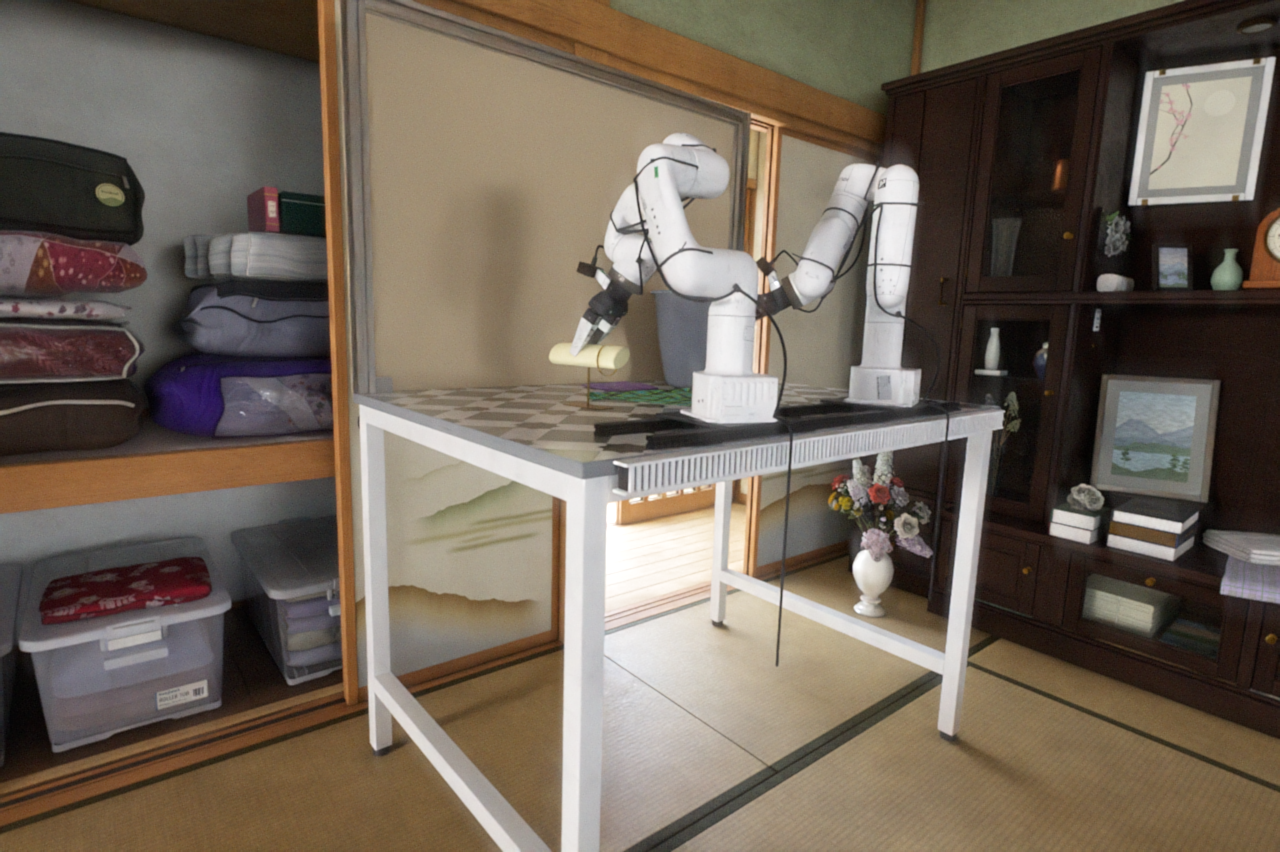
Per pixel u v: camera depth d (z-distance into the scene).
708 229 2.265
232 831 1.449
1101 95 2.234
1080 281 2.324
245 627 2.369
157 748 1.711
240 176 2.351
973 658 2.320
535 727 1.851
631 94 1.991
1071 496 2.342
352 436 1.828
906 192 1.313
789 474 1.094
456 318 1.736
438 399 1.514
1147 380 2.446
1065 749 1.827
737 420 1.114
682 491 3.973
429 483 1.984
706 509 4.073
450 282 1.713
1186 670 2.070
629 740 1.806
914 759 1.764
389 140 1.572
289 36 2.227
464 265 1.731
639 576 2.970
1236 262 2.231
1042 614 2.382
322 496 2.666
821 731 1.873
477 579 2.127
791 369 2.962
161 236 2.235
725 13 2.404
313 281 1.966
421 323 1.679
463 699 1.975
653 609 2.640
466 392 1.671
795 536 3.146
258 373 1.854
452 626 2.094
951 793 1.639
